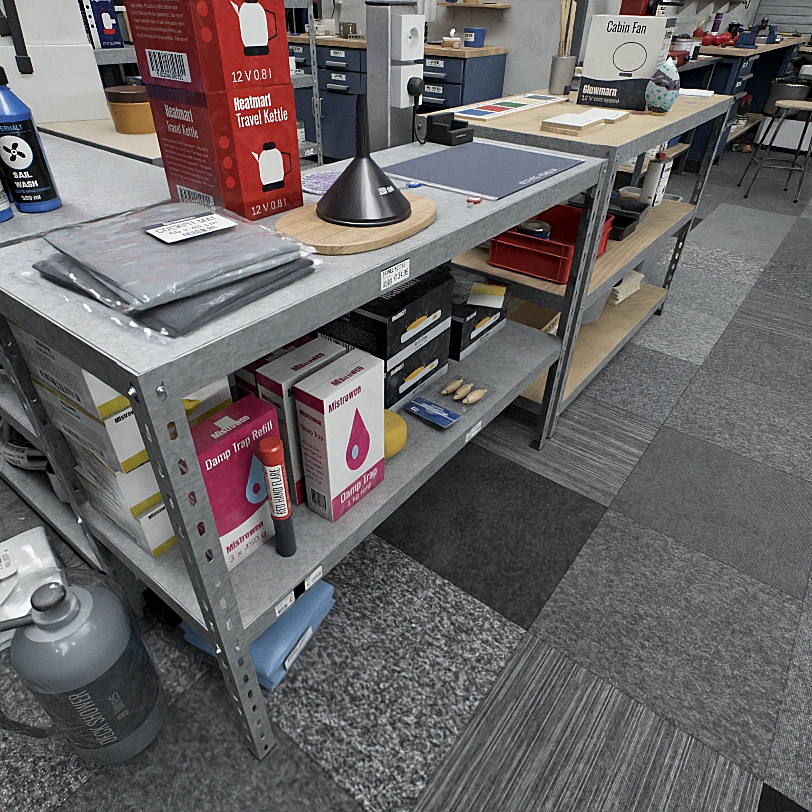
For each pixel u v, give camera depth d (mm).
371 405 967
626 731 1119
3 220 868
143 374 536
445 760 1069
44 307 643
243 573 926
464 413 1294
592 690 1184
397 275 809
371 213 833
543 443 1813
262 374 904
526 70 3861
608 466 1753
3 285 687
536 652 1250
